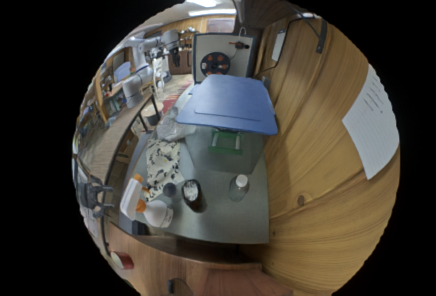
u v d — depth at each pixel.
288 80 0.339
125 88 0.593
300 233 0.206
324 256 0.113
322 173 0.183
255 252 0.447
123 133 0.588
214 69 0.646
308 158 0.234
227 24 1.931
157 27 1.296
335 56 0.104
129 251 0.215
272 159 0.467
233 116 0.289
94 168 0.379
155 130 0.550
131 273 0.139
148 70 0.714
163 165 0.426
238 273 0.245
